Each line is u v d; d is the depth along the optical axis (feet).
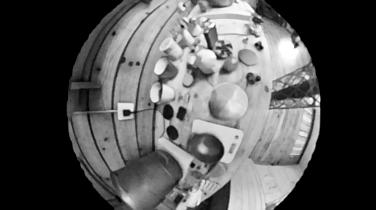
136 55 0.732
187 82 1.025
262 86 0.624
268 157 1.949
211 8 0.598
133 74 0.831
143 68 0.981
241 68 0.737
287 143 1.356
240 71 0.748
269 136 2.109
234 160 0.786
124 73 0.682
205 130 0.926
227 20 0.663
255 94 0.680
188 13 0.999
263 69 0.585
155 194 0.332
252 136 0.696
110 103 0.588
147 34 0.670
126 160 0.848
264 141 2.228
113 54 0.385
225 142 0.805
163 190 0.437
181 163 0.955
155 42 0.903
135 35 0.509
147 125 1.380
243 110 0.671
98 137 0.371
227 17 0.621
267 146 2.099
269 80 0.561
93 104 0.312
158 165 0.683
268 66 0.536
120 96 0.730
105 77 0.417
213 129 0.877
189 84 1.021
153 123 1.556
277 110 1.933
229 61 0.650
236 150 0.733
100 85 0.365
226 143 0.798
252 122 0.705
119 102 0.733
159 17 0.578
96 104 0.362
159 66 1.059
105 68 0.367
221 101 0.686
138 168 0.502
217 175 0.805
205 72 0.873
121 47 0.438
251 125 0.710
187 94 1.111
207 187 0.938
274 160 1.669
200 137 0.912
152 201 0.236
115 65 0.496
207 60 0.631
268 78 0.566
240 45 0.686
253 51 0.594
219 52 0.758
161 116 1.411
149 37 0.740
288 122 1.499
